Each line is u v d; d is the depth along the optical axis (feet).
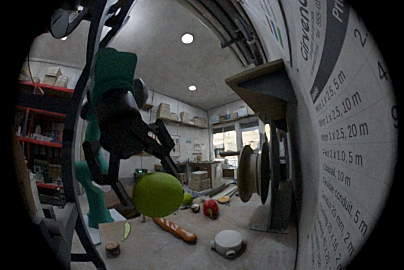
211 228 1.043
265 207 1.355
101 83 0.356
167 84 11.460
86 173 1.067
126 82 0.467
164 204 0.331
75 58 3.761
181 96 14.480
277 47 0.765
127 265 0.312
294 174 1.687
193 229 1.029
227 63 8.736
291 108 1.270
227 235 0.759
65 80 3.032
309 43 0.200
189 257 0.571
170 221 1.083
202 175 7.205
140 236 0.754
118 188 0.322
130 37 4.800
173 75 10.061
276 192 0.888
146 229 0.911
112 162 0.336
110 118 0.378
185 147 14.533
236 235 0.740
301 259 0.218
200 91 13.539
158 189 0.346
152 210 0.313
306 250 0.231
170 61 8.118
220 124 17.640
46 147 2.477
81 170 0.999
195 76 10.543
